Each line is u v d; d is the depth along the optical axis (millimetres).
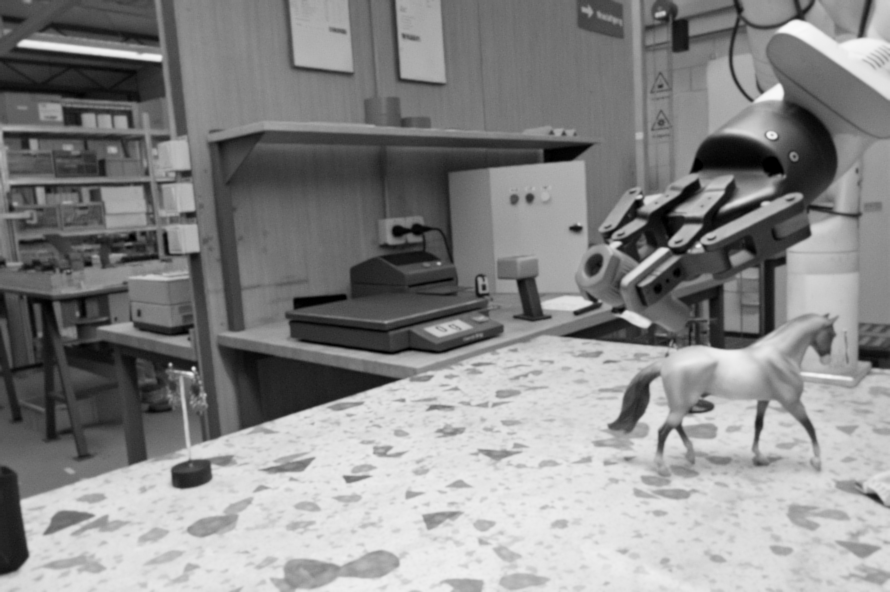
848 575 499
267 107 1899
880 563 512
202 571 563
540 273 2155
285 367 1977
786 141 413
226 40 1802
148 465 816
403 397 1036
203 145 1768
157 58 7687
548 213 2118
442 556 562
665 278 382
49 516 689
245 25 1840
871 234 4495
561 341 1363
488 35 2566
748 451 742
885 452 716
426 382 1115
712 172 449
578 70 3014
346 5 2064
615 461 738
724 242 373
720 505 621
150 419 4225
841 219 935
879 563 512
